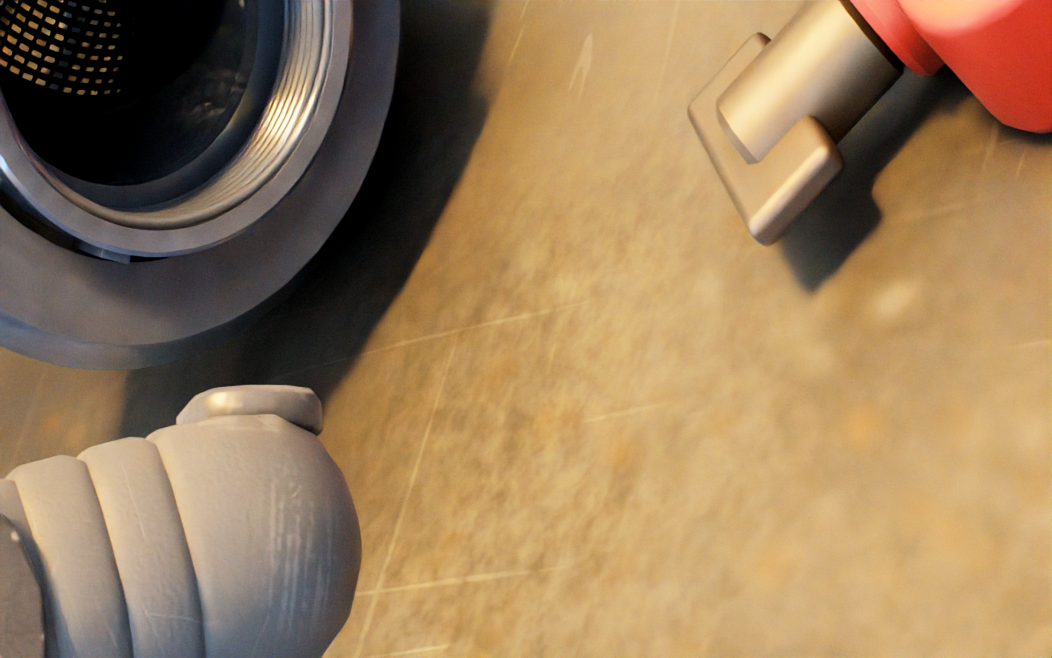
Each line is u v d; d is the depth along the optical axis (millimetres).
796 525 283
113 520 151
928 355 281
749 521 289
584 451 316
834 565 276
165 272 353
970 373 275
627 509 305
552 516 314
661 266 323
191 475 153
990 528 262
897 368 283
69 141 413
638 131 340
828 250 301
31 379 431
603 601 300
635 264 327
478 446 332
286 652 155
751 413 297
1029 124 281
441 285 356
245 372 382
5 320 346
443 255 359
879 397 283
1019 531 259
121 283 351
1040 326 271
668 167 331
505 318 341
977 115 294
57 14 422
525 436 326
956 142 294
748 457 294
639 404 313
